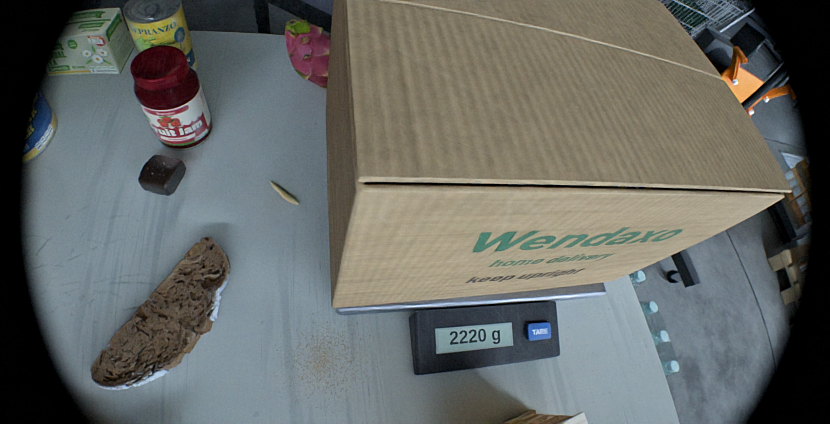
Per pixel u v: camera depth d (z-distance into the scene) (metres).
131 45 0.461
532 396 0.380
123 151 0.392
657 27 0.304
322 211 0.425
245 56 0.517
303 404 0.321
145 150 0.401
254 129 0.457
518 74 0.195
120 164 0.384
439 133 0.156
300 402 0.321
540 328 0.388
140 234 0.354
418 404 0.348
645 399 0.411
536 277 0.339
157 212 0.370
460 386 0.367
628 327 0.457
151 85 0.324
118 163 0.384
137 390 0.285
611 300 0.472
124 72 0.447
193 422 0.287
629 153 0.187
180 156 0.410
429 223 0.181
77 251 0.325
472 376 0.375
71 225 0.334
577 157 0.173
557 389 0.391
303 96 0.506
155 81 0.322
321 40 0.460
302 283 0.377
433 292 0.333
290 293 0.369
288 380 0.328
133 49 0.470
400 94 0.162
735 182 0.209
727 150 0.226
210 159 0.419
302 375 0.333
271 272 0.374
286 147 0.456
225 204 0.397
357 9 0.187
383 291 0.300
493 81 0.185
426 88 0.168
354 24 0.179
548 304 0.403
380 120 0.150
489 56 0.196
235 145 0.438
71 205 0.344
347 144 0.172
